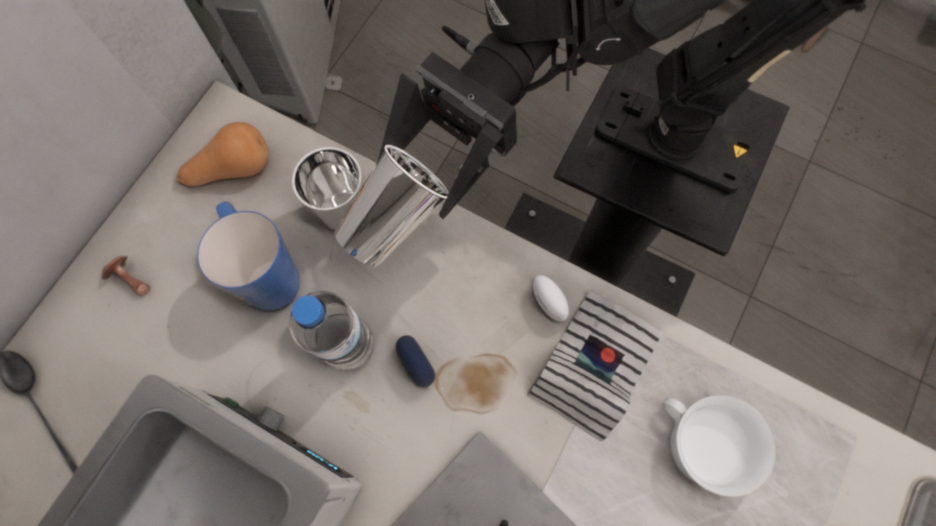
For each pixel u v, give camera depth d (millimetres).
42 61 633
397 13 2000
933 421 1583
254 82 1680
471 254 792
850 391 1609
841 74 1901
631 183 790
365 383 744
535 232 1747
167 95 812
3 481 717
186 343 763
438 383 743
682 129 728
